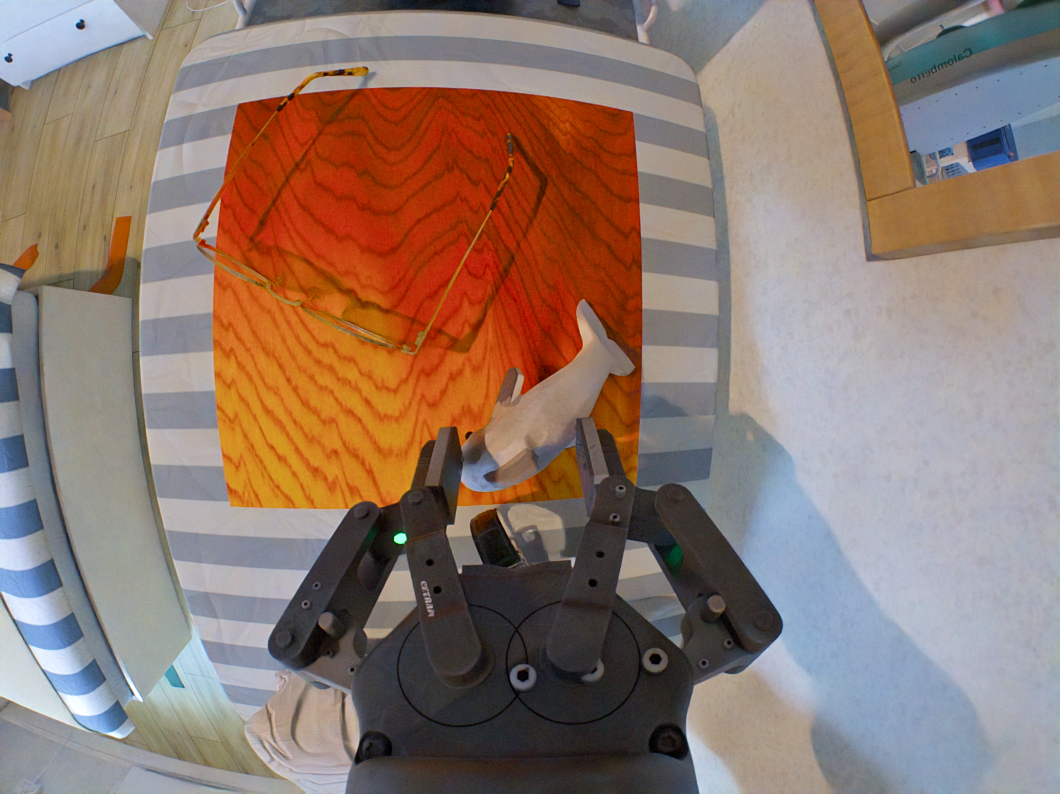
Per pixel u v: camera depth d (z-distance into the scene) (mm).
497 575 99
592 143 203
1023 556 74
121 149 747
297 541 200
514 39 185
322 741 145
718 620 86
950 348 117
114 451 779
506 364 210
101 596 628
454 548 218
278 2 157
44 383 524
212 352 178
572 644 73
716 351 236
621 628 83
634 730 62
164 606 892
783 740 187
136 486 865
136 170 779
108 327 750
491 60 185
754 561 258
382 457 204
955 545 109
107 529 709
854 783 119
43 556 467
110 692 541
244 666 201
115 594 685
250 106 161
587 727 64
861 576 163
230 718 1056
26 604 407
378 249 190
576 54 193
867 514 165
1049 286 65
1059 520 61
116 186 768
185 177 159
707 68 257
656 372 228
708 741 271
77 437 634
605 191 208
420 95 181
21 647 393
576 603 83
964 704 80
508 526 223
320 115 171
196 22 717
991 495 94
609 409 225
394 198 187
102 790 665
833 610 178
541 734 63
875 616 147
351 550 106
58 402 570
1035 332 74
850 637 161
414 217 191
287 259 180
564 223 206
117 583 704
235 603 196
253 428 188
